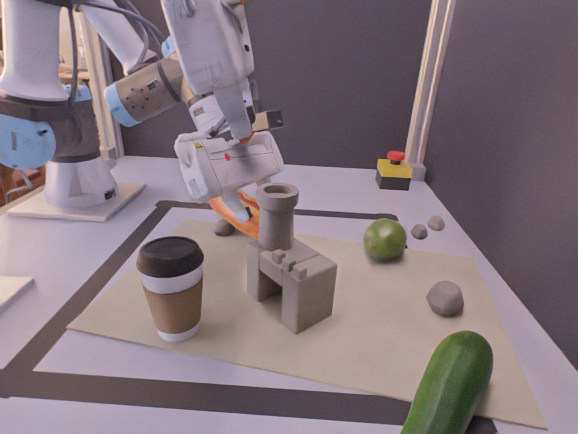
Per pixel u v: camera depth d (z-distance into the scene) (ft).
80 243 1.942
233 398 1.136
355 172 3.199
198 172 1.533
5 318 1.416
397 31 2.821
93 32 2.842
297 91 3.054
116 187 2.455
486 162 2.028
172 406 1.104
